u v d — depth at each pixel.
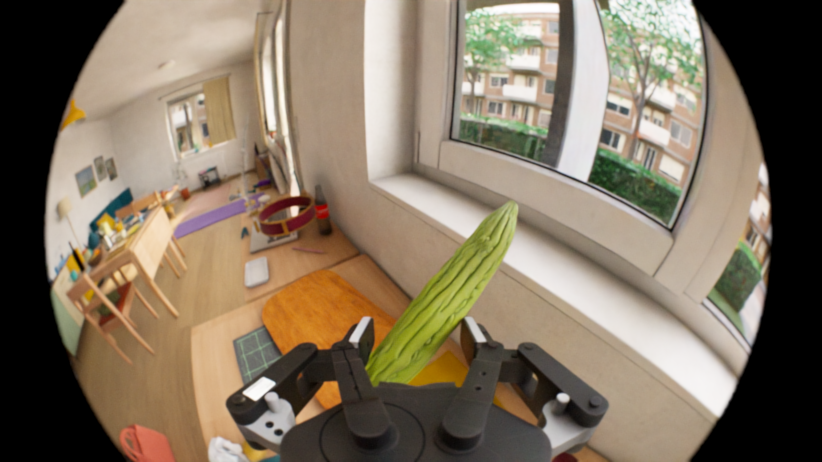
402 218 0.458
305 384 0.082
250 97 3.296
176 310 1.029
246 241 0.771
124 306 0.492
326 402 0.291
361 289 0.570
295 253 0.728
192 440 0.336
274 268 0.653
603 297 0.208
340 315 0.466
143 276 0.697
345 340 0.109
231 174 3.798
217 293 1.290
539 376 0.065
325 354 0.093
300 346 0.090
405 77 0.441
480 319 0.360
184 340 0.856
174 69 1.376
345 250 0.756
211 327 0.390
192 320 1.015
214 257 1.645
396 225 0.489
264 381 0.058
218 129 3.032
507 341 0.318
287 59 0.859
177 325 0.926
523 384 0.079
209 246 1.782
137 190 2.076
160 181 2.521
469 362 0.105
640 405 0.106
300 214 0.576
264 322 0.416
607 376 0.165
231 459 0.140
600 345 0.176
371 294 0.557
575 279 0.242
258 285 0.581
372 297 0.548
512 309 0.291
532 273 0.257
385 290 0.571
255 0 0.928
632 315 0.172
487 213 0.395
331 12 0.385
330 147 0.678
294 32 0.684
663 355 0.105
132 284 0.668
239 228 2.110
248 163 3.984
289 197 0.677
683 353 0.085
